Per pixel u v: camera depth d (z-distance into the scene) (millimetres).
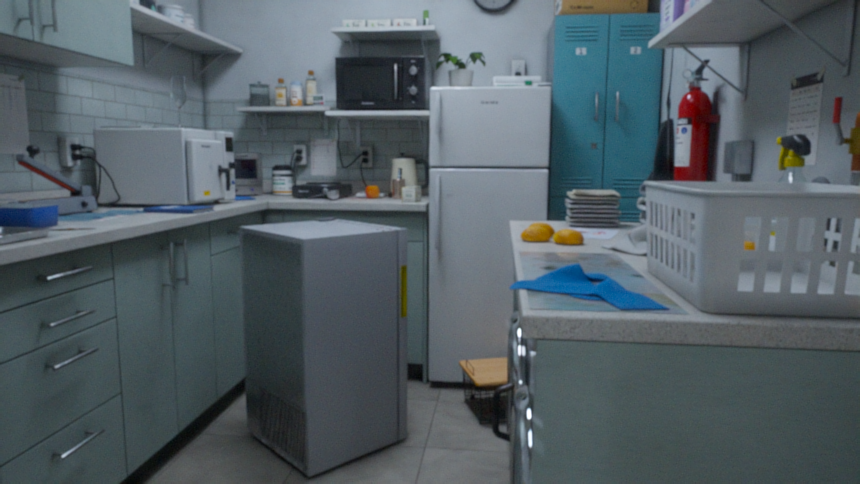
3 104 2112
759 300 811
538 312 827
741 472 809
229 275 2621
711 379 797
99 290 1768
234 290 2673
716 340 789
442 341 2893
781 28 1620
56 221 1829
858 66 1266
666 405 809
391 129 3429
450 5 3299
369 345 2210
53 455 1594
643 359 804
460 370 2902
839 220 1324
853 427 784
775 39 1655
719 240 802
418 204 2845
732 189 1121
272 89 3477
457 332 2878
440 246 2830
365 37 3279
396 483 2080
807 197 779
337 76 3041
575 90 2852
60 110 2386
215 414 2631
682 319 795
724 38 1770
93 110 2579
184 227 2237
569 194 1924
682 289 916
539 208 2752
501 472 2157
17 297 1467
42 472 1560
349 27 3121
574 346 812
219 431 2468
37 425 1540
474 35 3306
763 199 785
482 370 2633
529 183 2742
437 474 2141
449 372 2910
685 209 886
